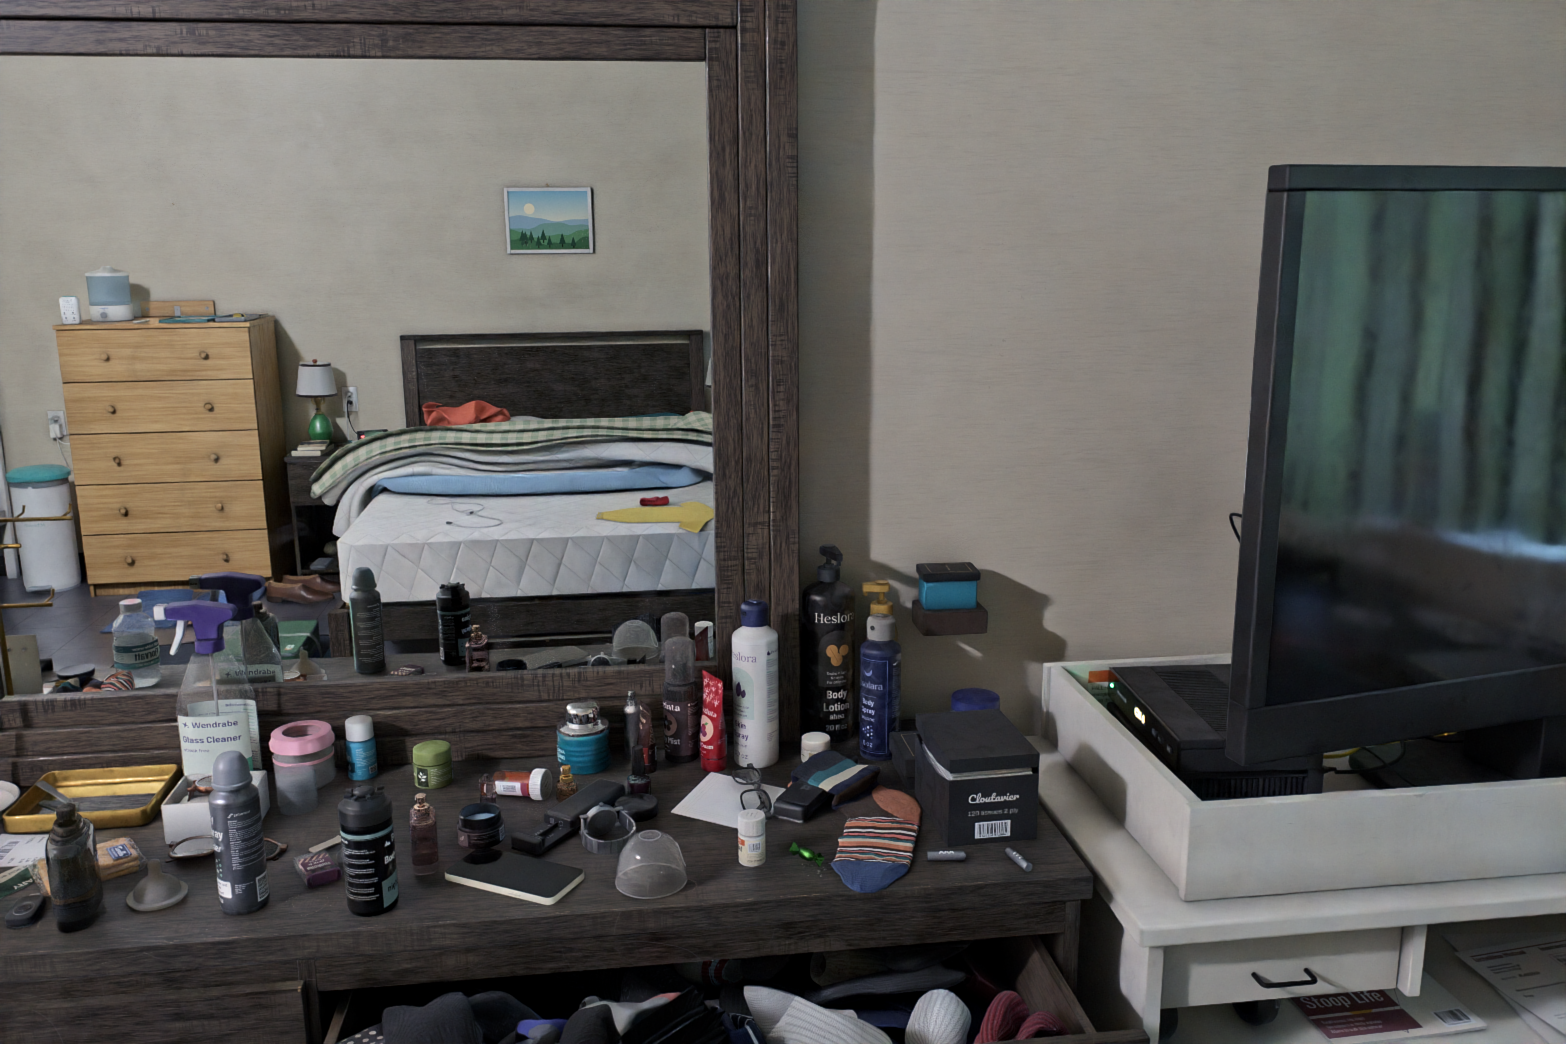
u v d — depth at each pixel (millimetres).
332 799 1659
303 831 1571
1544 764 1645
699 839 1542
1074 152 1779
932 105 1740
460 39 1588
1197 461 1902
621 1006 1282
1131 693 1781
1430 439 1466
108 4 1520
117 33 1537
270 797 1666
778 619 1787
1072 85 1759
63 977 1316
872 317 1792
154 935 1340
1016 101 1753
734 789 1663
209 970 1331
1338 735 1511
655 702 1798
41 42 1528
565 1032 1266
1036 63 1746
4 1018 1297
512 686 1776
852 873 1445
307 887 1436
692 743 1760
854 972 1557
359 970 1353
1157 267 1830
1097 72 1759
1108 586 1927
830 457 1828
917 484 1853
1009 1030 1305
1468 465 1492
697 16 1609
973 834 1521
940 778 1537
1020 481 1873
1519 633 1573
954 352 1818
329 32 1567
